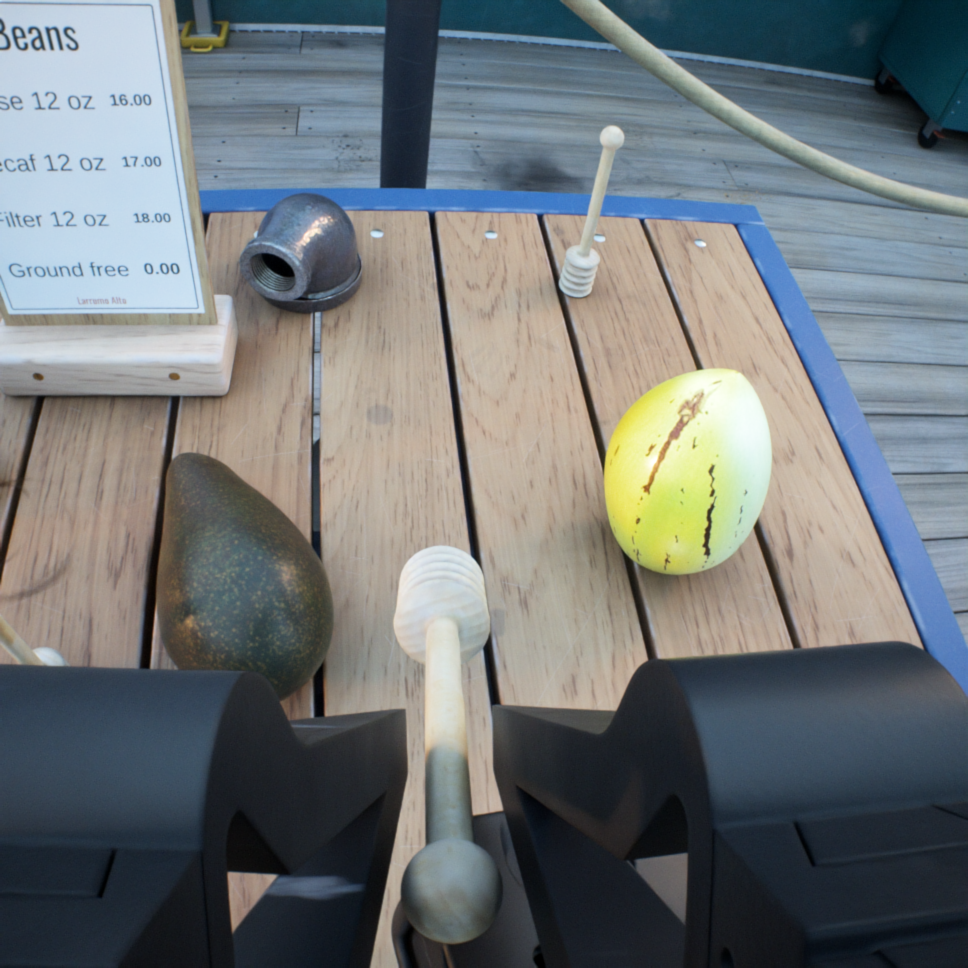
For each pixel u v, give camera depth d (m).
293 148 1.766
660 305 0.477
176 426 0.383
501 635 0.341
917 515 1.375
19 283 0.347
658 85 2.179
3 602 0.317
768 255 0.523
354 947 0.075
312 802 0.063
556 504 0.384
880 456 0.430
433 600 0.164
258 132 1.791
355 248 0.432
